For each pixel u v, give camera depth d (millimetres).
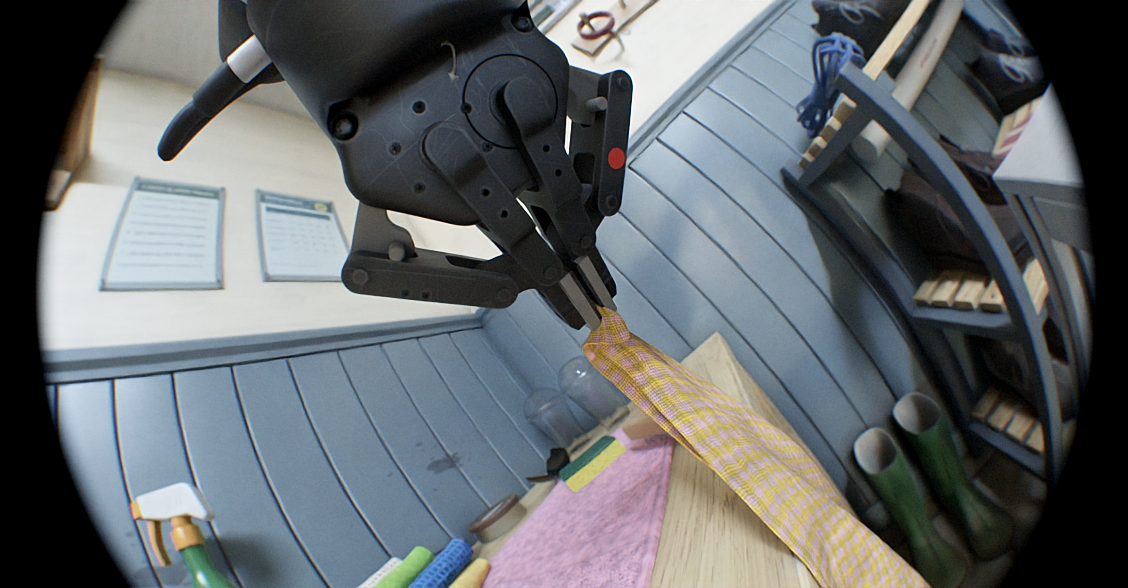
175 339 199
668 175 615
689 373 142
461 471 446
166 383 158
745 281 556
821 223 482
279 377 317
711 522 112
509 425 610
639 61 634
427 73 65
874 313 432
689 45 577
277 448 250
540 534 234
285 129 716
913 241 381
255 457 218
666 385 119
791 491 88
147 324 163
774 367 529
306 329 398
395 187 74
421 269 86
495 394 656
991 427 188
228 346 262
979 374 274
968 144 264
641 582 96
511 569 186
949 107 275
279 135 671
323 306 477
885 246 419
